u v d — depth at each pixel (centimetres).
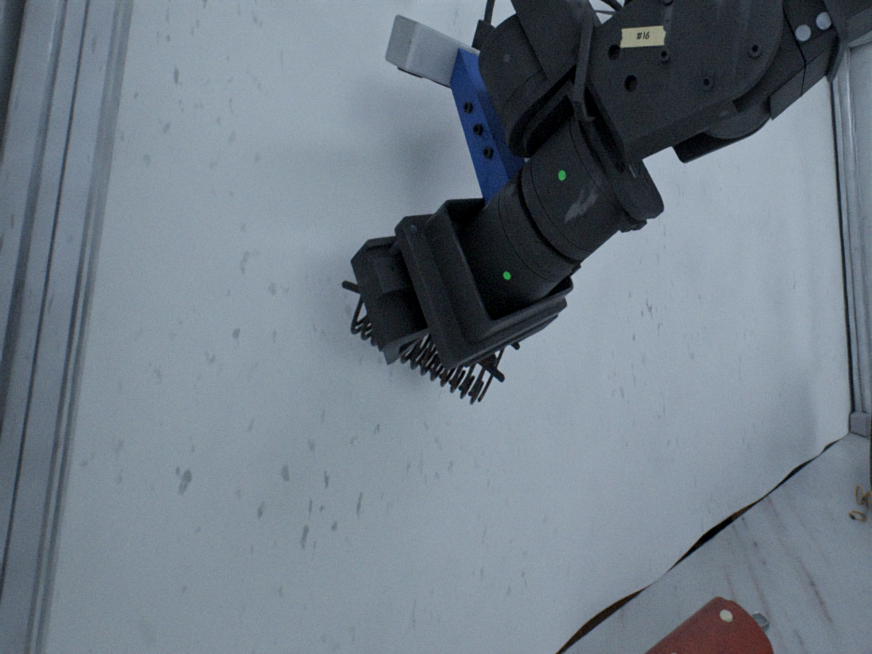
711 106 17.3
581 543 42.3
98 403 23.0
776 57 17.6
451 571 33.8
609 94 18.9
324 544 29.1
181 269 25.6
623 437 46.7
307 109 30.8
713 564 49.2
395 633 30.9
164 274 25.1
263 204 28.6
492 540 36.7
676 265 54.7
